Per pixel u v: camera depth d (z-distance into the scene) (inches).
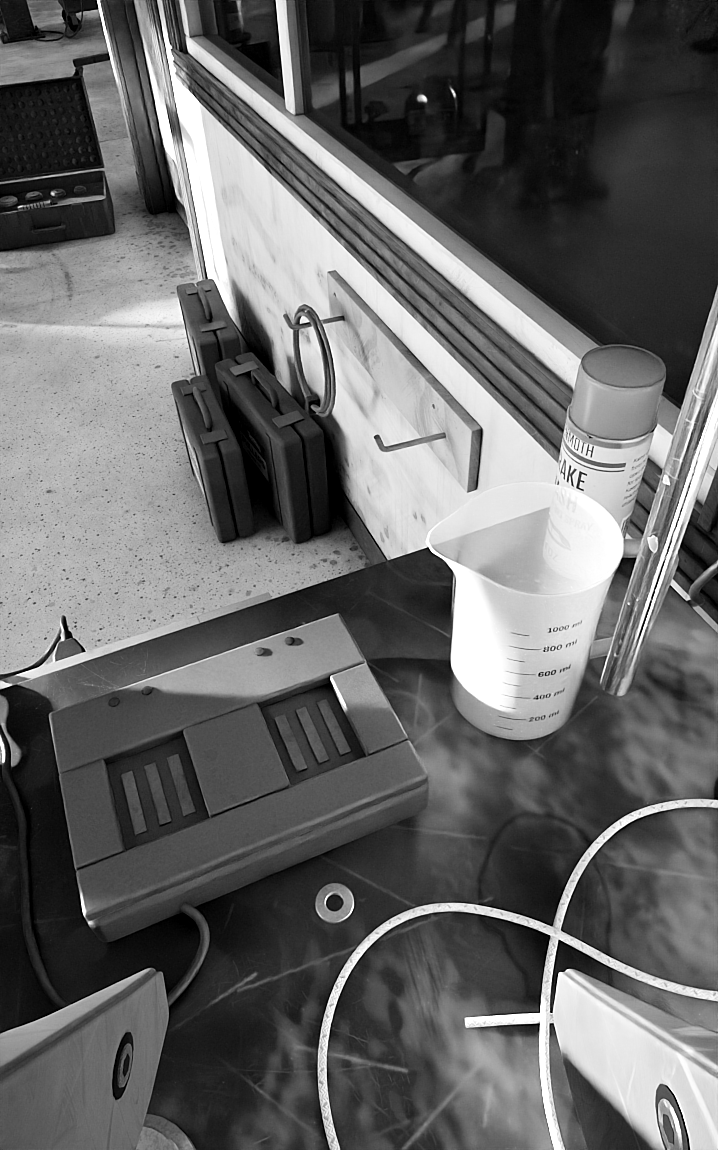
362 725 21.50
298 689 22.62
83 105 136.84
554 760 22.68
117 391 100.88
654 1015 3.94
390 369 54.45
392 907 20.04
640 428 23.00
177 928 19.95
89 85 201.44
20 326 114.25
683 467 9.28
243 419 78.55
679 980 18.52
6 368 106.27
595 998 4.40
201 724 21.80
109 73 208.53
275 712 22.46
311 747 21.54
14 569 79.08
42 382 103.33
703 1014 18.00
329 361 57.81
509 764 22.68
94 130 137.89
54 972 19.37
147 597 75.44
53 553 80.41
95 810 20.16
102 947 19.72
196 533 81.39
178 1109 17.26
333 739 21.66
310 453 72.47
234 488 75.66
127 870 19.01
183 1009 18.65
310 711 22.42
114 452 91.84
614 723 23.43
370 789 20.16
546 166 146.46
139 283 121.87
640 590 10.84
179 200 133.99
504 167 147.20
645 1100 3.75
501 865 20.64
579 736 23.18
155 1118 16.72
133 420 96.18
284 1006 18.58
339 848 21.20
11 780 22.96
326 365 58.21
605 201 134.01
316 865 20.90
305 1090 17.39
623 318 106.75
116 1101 4.31
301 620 26.88
